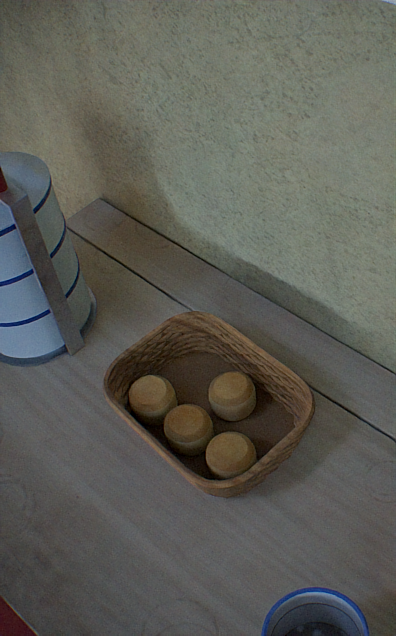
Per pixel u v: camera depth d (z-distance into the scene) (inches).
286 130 24.40
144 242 35.08
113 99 30.45
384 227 24.35
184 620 22.29
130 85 28.86
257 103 24.45
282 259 29.76
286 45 21.73
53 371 29.50
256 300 32.36
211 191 30.00
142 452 26.86
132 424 25.15
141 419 27.22
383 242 24.89
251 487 25.36
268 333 31.03
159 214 34.37
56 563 23.50
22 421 27.69
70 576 23.19
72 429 27.50
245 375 27.72
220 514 25.12
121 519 24.86
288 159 25.35
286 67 22.38
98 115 32.23
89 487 25.73
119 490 25.69
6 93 37.67
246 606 22.72
